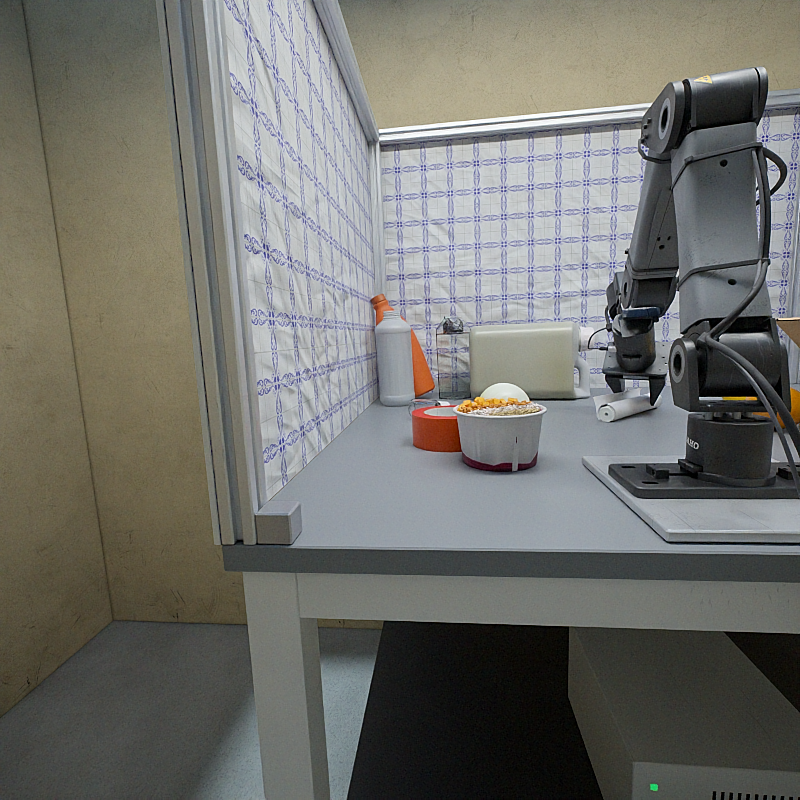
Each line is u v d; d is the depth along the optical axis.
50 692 1.224
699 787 0.550
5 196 1.193
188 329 1.349
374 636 1.398
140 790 0.943
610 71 1.124
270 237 0.465
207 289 0.319
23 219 1.243
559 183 1.118
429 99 1.180
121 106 1.271
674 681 0.678
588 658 0.733
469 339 1.024
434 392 1.230
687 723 0.606
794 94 1.013
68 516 1.365
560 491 0.434
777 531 0.313
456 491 0.446
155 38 1.233
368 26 1.170
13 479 1.195
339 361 0.757
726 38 1.086
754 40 1.080
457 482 0.473
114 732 1.088
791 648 0.963
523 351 0.985
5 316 1.185
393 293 1.204
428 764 0.737
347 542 0.344
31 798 0.935
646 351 0.719
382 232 1.155
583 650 0.753
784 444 0.303
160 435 1.412
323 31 0.708
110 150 1.294
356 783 0.710
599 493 0.424
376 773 0.725
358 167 0.984
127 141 1.284
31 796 0.940
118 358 1.388
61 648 1.328
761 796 0.542
